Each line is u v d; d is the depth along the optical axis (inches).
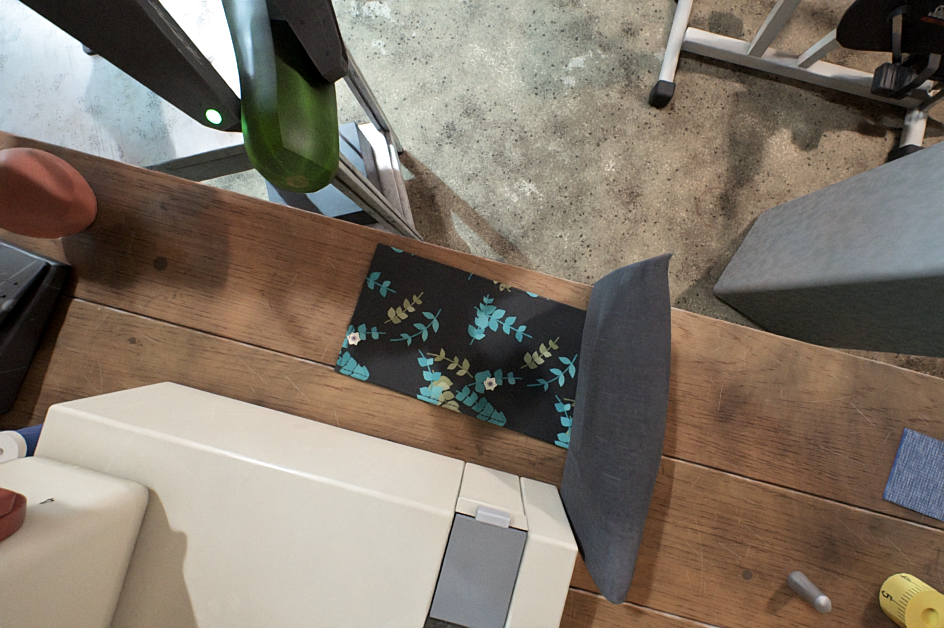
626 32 41.62
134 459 7.51
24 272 9.83
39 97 14.51
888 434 10.48
